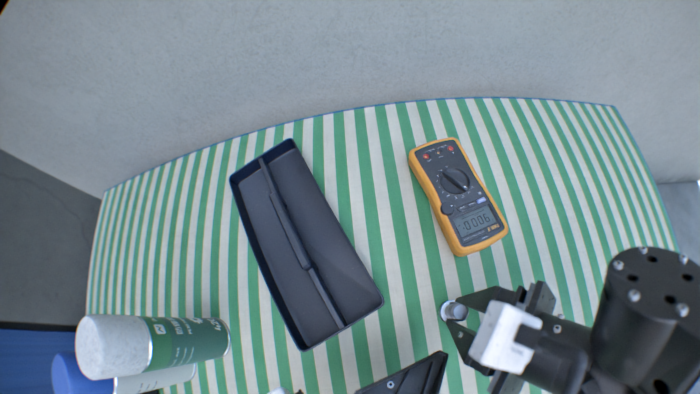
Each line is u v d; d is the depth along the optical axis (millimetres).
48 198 340
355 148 386
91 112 283
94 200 522
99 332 119
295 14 301
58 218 378
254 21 290
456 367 299
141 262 338
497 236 308
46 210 334
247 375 294
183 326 227
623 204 360
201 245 346
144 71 280
